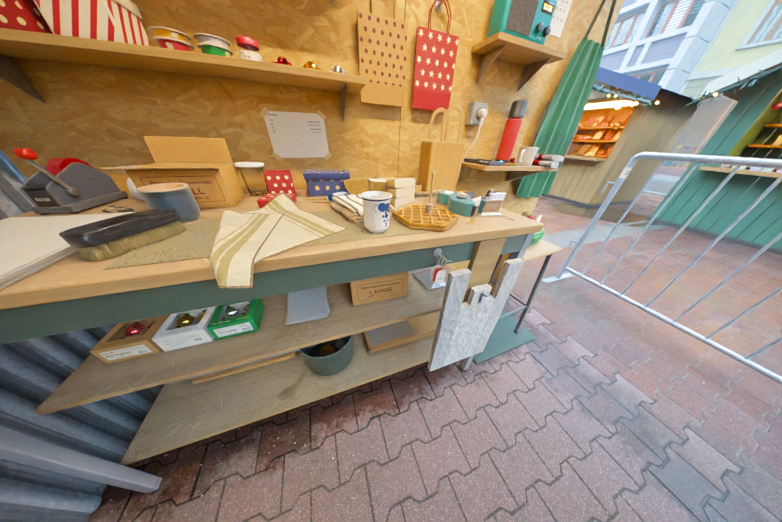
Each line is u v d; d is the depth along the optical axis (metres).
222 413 0.721
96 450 0.655
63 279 0.279
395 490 0.693
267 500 0.661
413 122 0.857
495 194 0.587
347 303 0.806
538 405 0.943
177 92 0.588
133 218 0.354
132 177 0.482
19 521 0.480
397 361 0.923
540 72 0.926
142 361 0.566
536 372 1.084
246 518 0.627
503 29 0.699
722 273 2.110
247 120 0.675
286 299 0.812
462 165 0.946
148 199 0.410
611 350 1.220
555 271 2.003
